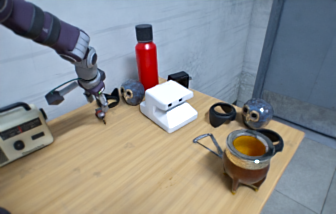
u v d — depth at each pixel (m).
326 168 1.337
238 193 0.421
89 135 0.583
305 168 1.342
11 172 0.483
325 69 1.407
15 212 0.403
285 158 0.493
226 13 1.208
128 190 0.435
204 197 0.416
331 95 1.450
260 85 1.704
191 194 0.423
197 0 0.980
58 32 0.299
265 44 1.484
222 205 0.401
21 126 0.481
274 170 0.465
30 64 0.568
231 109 0.600
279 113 1.763
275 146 0.464
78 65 0.394
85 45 0.349
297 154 1.442
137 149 0.532
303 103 1.597
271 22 1.397
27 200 0.423
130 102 0.684
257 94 1.733
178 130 0.589
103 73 0.485
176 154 0.514
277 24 1.466
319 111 1.545
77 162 0.502
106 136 0.577
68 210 0.403
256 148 0.415
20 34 0.267
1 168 0.494
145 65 0.676
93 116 0.657
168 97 0.565
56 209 0.405
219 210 0.393
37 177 0.469
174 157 0.506
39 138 0.521
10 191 0.441
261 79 1.665
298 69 1.519
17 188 0.447
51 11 0.560
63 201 0.419
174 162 0.493
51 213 0.399
